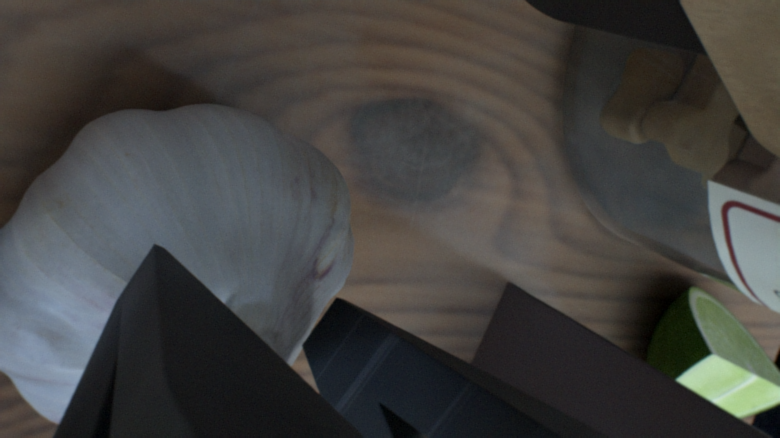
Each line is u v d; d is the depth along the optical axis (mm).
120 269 122
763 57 101
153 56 159
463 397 116
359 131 189
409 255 207
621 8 151
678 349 247
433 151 202
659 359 253
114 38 154
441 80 198
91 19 151
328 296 147
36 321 125
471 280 221
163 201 124
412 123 197
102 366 102
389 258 204
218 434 57
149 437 61
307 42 176
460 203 212
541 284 237
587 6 159
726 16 99
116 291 122
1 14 143
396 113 193
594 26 163
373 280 203
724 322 266
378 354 128
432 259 212
